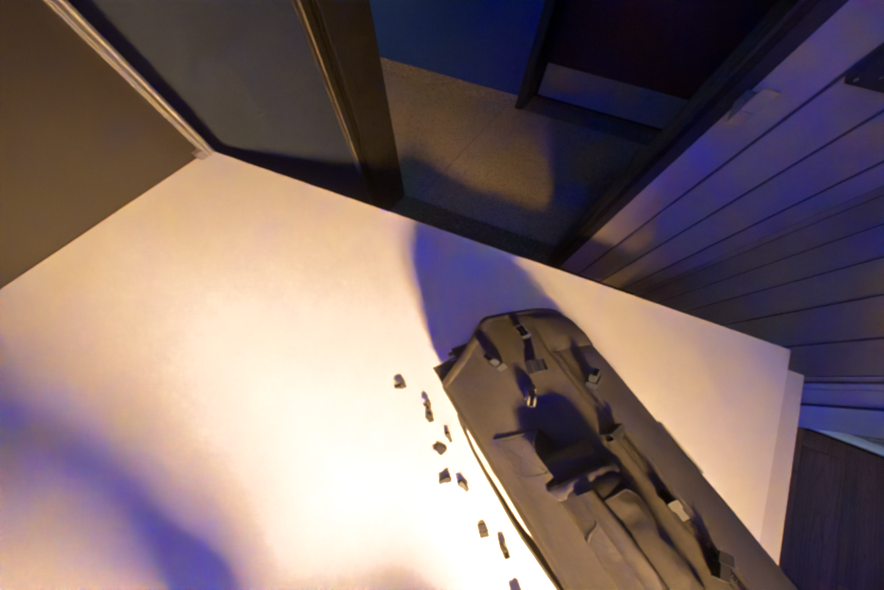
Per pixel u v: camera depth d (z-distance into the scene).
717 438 0.459
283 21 0.676
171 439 0.426
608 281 1.424
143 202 0.595
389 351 0.493
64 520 0.384
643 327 0.530
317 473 0.417
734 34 1.477
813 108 0.562
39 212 0.496
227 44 0.627
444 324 0.516
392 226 0.597
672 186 0.826
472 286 0.549
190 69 0.608
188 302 0.513
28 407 0.435
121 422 0.433
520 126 2.004
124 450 0.418
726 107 0.606
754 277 0.805
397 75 2.178
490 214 1.682
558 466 0.171
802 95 0.551
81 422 0.430
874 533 1.128
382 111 1.141
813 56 0.501
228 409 0.446
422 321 0.517
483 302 0.537
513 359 0.222
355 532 0.392
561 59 1.859
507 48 1.758
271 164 0.890
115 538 0.378
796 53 0.505
